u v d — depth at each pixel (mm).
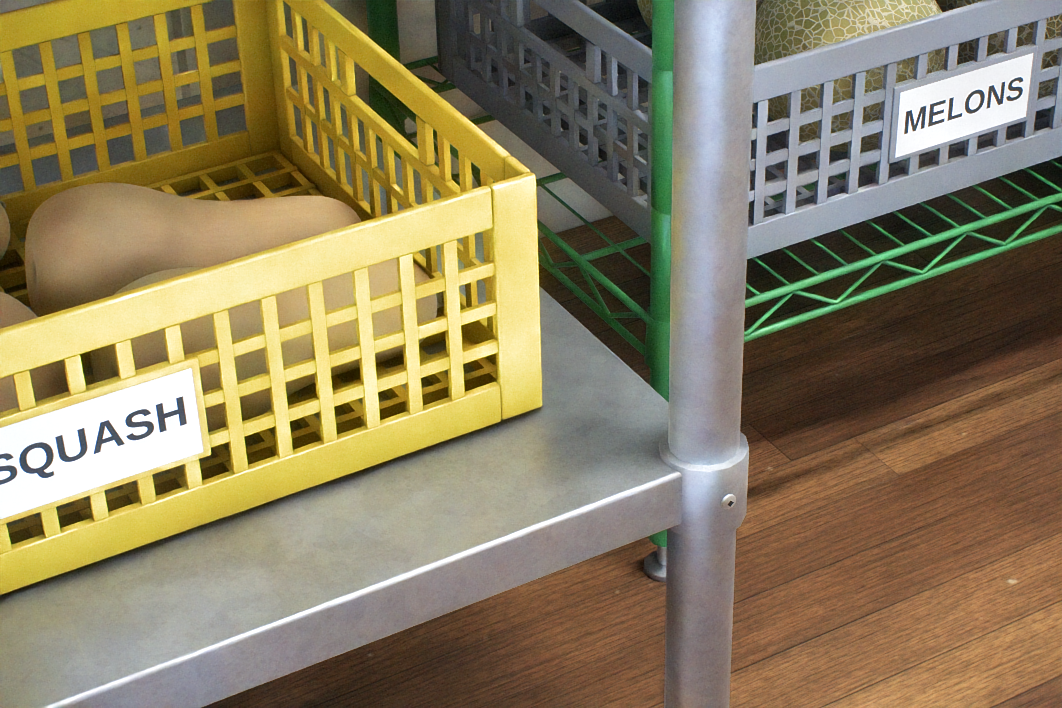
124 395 1050
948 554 1491
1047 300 1775
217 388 1083
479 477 1154
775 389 1673
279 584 1081
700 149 1041
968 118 1454
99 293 1196
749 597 1458
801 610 1444
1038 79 1474
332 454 1140
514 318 1158
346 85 1316
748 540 1511
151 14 1370
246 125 1452
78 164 1482
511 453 1172
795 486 1564
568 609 1452
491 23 1675
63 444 1045
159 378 1056
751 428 1629
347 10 1682
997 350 1712
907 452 1596
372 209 1343
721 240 1070
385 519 1125
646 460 1163
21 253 1355
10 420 1024
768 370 1697
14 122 1359
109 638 1048
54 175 1469
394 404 1196
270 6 1399
